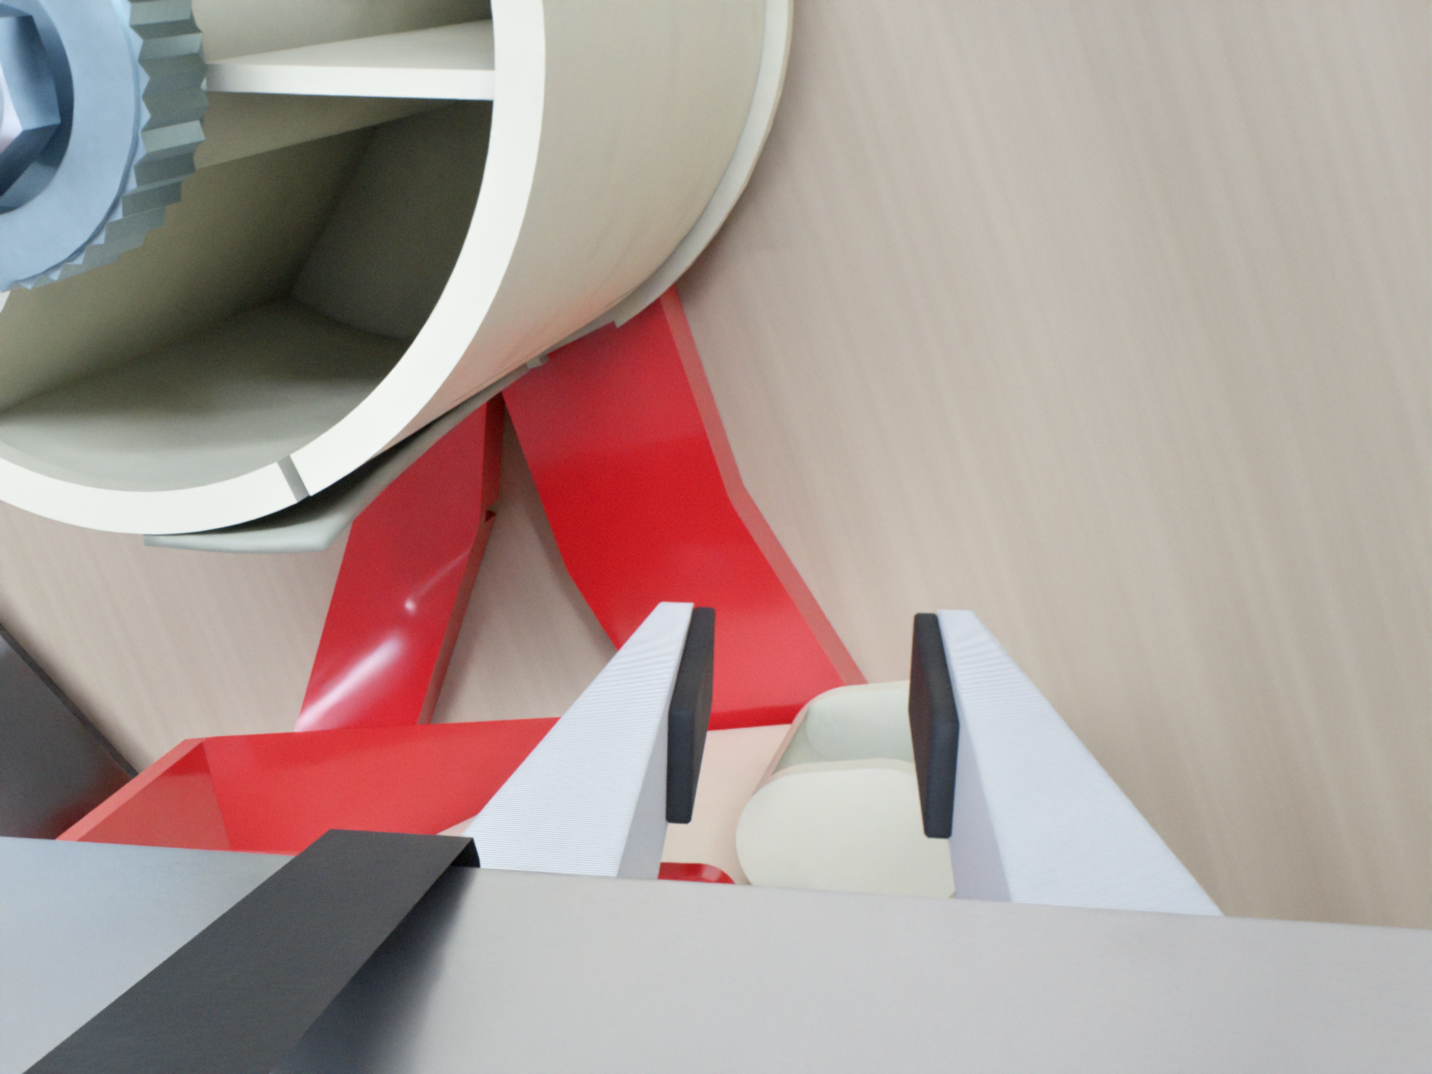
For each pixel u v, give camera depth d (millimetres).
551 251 155
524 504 245
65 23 134
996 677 149
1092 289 208
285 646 268
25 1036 62
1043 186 207
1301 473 206
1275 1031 59
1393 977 62
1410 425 200
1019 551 221
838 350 222
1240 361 205
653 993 63
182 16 140
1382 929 66
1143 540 215
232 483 161
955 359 217
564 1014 62
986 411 217
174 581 273
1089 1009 61
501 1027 61
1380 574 206
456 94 143
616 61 154
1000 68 205
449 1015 62
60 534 278
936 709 146
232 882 74
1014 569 222
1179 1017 60
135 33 133
